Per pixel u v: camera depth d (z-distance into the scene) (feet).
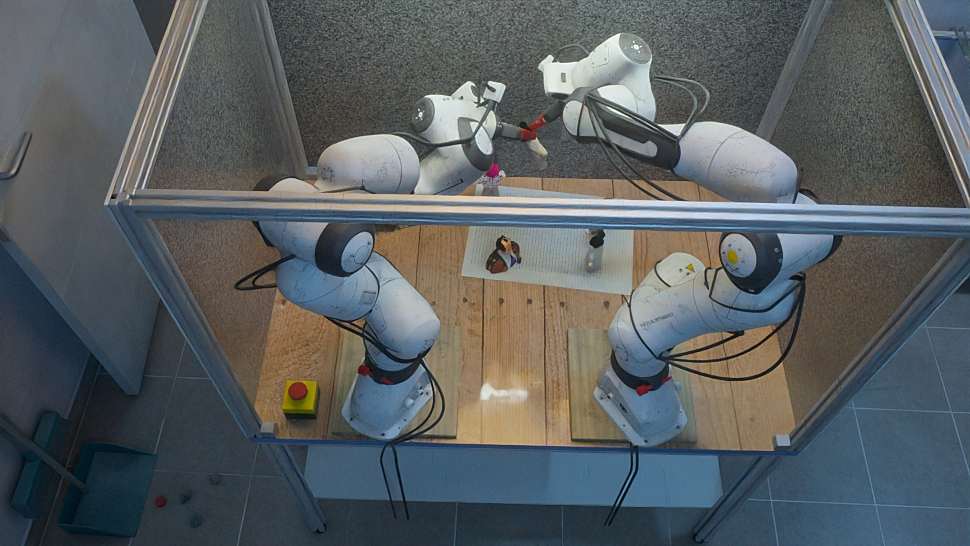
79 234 7.415
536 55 5.949
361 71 6.122
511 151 6.833
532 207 3.547
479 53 5.947
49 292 6.957
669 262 5.059
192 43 4.208
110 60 8.119
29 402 7.632
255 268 5.833
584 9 5.593
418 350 4.872
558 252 6.666
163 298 4.167
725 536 7.940
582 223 3.549
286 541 7.888
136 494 8.122
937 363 9.013
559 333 6.244
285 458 6.221
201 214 3.563
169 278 4.003
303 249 3.953
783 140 6.208
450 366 6.027
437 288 6.465
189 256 4.511
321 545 7.870
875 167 4.725
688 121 4.282
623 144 4.477
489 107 4.875
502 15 5.654
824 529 7.982
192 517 7.961
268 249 6.175
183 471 8.273
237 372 5.457
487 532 7.950
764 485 8.227
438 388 5.601
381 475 7.486
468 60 6.006
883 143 4.635
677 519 8.031
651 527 7.986
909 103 4.355
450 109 4.941
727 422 5.844
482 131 4.997
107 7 8.061
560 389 5.982
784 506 8.108
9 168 6.258
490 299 6.411
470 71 6.096
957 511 8.085
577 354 6.089
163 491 8.153
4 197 6.183
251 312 5.758
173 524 7.970
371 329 5.001
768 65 5.969
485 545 7.880
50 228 6.880
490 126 5.242
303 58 6.028
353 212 3.515
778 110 6.230
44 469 7.605
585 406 5.855
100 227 7.845
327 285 4.214
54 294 6.986
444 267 6.578
